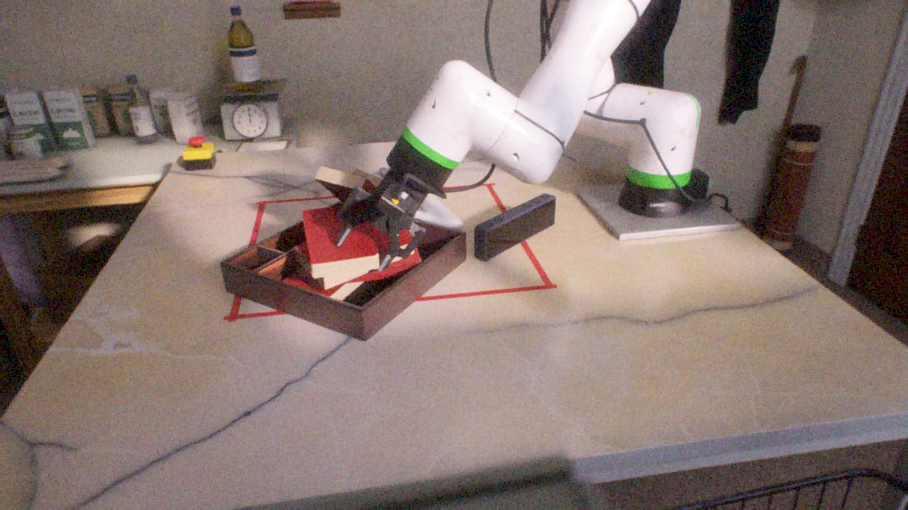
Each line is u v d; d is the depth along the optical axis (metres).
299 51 2.376
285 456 0.791
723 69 2.807
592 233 1.340
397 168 0.972
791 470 1.883
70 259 2.276
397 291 1.048
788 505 1.772
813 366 0.935
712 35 2.722
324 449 0.800
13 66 2.195
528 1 2.483
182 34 2.264
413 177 0.914
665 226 1.333
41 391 0.909
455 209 1.462
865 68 2.569
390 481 0.753
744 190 3.132
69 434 0.832
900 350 0.967
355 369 0.942
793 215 2.930
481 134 0.948
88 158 2.066
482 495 0.087
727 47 2.763
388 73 2.486
